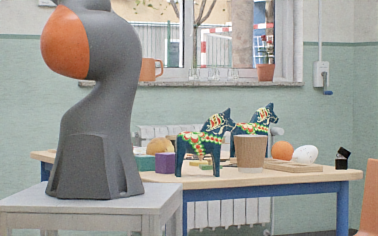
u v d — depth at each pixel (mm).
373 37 5503
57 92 4815
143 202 2117
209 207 5106
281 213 5476
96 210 2049
